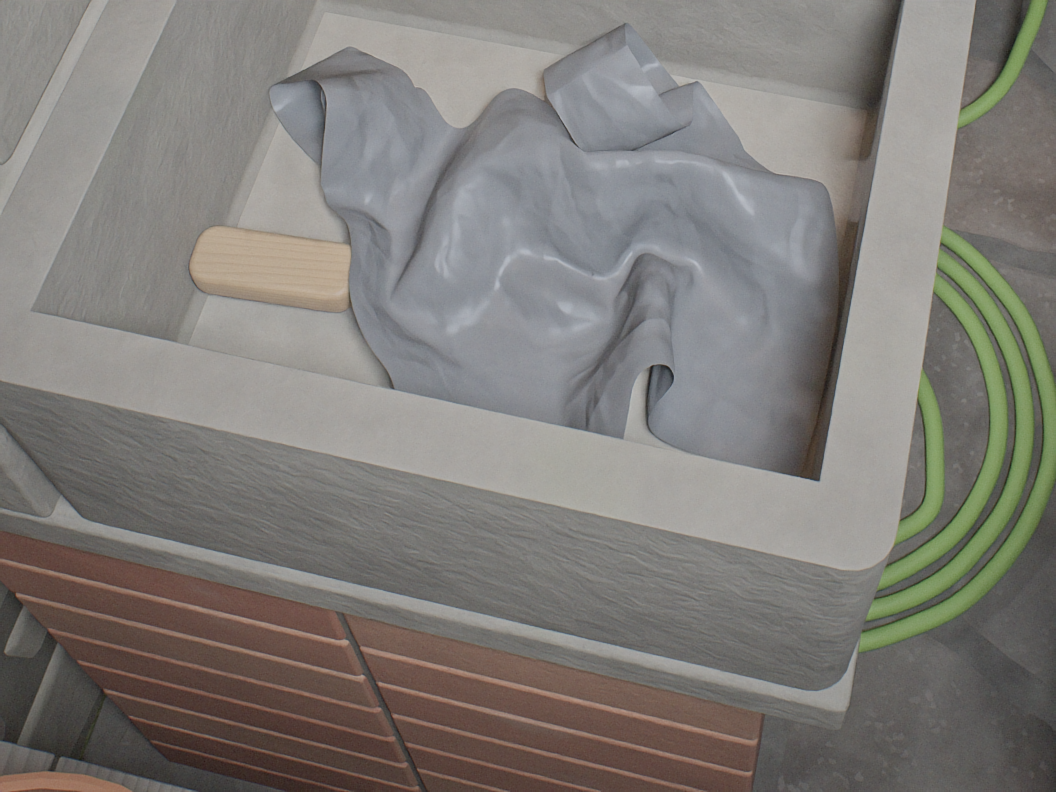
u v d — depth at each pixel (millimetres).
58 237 839
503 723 1110
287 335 997
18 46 846
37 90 873
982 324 1708
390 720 1196
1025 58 1803
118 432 819
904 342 793
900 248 821
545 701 1042
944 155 850
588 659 932
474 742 1171
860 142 1060
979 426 1660
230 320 1003
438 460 768
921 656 1538
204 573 976
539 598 876
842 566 735
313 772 1386
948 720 1507
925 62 882
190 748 1428
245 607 1033
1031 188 1809
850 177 1046
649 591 824
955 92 871
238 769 1452
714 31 1058
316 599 964
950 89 872
